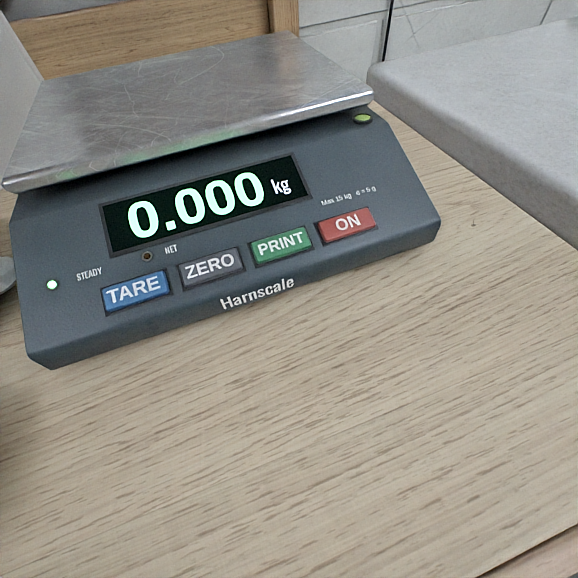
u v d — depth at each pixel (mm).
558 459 145
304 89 226
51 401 182
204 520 142
